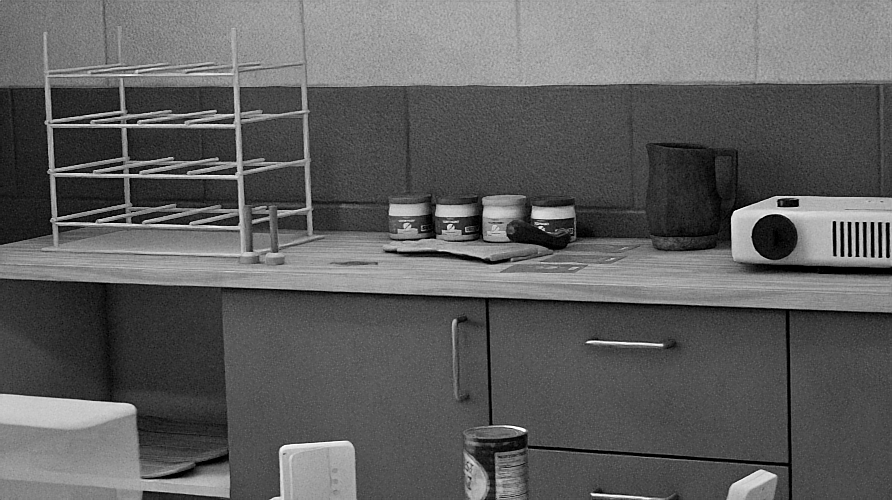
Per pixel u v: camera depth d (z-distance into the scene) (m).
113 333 4.607
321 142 4.358
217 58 4.434
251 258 3.918
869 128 3.892
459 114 4.224
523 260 3.852
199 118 4.469
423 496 3.765
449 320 3.702
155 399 4.583
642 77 4.059
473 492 2.510
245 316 3.869
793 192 3.965
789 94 3.945
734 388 3.504
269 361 3.860
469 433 2.532
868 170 3.902
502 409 3.681
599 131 4.108
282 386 3.856
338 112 4.334
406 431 3.763
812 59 3.920
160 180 4.527
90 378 4.562
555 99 4.137
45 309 4.419
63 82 4.597
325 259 3.950
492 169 4.209
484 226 4.109
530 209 4.187
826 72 3.912
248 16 4.392
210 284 3.867
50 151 4.177
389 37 4.266
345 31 4.305
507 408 3.677
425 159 4.267
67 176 4.170
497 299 3.660
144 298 4.563
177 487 3.998
